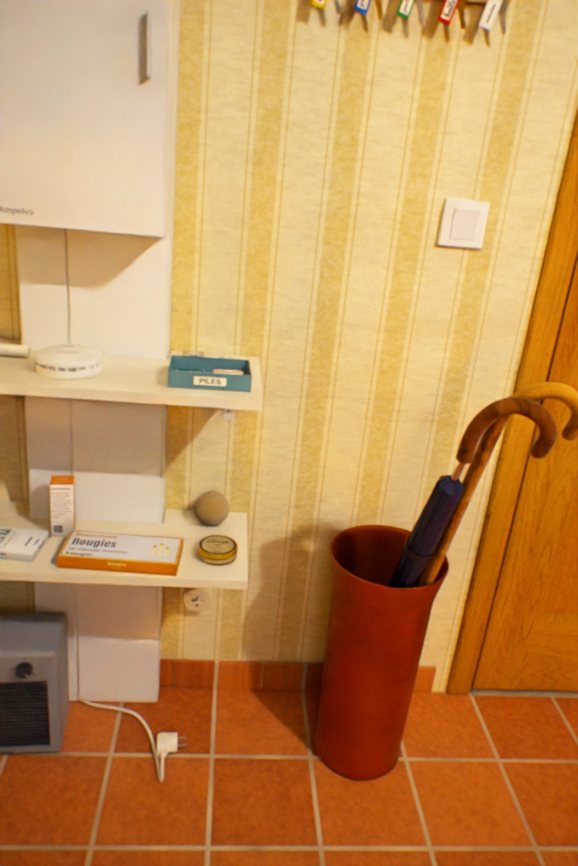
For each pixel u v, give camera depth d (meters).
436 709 1.579
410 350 1.311
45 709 1.319
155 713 1.489
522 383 1.339
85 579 1.169
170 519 1.363
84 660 1.458
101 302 1.178
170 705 1.514
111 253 1.148
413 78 1.134
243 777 1.358
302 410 1.342
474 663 1.599
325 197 1.195
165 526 1.336
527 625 1.580
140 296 1.178
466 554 1.495
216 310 1.256
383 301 1.271
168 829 1.240
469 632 1.561
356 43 1.109
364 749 1.342
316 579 1.492
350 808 1.316
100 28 0.923
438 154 1.181
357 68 1.123
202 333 1.271
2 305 1.227
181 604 1.493
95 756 1.371
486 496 1.443
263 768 1.383
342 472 1.399
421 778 1.397
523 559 1.510
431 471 1.412
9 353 1.138
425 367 1.326
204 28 1.086
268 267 1.234
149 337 1.206
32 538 1.223
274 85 1.124
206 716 1.494
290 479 1.397
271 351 1.293
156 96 0.959
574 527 1.506
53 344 1.199
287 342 1.288
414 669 1.309
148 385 1.082
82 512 1.326
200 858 1.195
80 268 1.154
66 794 1.286
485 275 1.266
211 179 1.171
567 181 1.202
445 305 1.282
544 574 1.529
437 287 1.269
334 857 1.221
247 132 1.148
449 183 1.201
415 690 1.618
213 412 1.331
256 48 1.102
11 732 1.328
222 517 1.334
